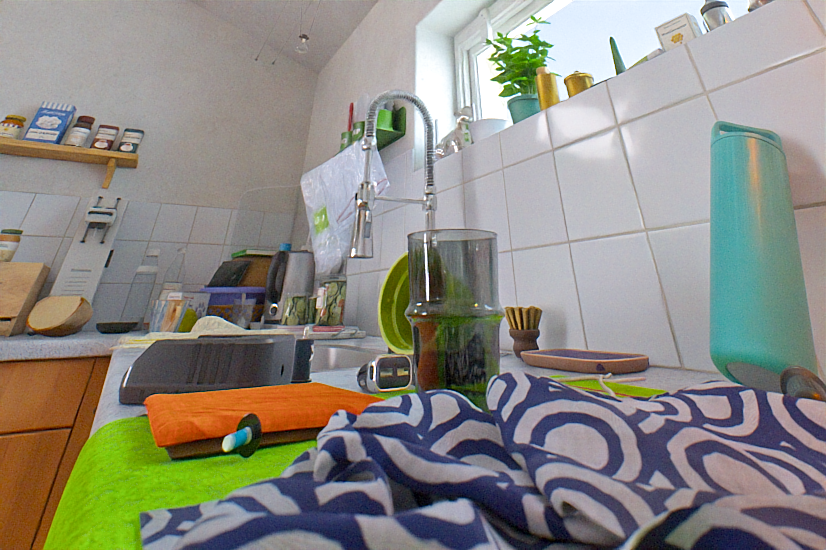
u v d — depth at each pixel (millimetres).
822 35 502
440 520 105
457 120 1236
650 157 642
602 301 643
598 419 189
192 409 262
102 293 1709
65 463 1106
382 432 199
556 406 199
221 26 2519
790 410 201
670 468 161
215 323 1050
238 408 262
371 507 122
